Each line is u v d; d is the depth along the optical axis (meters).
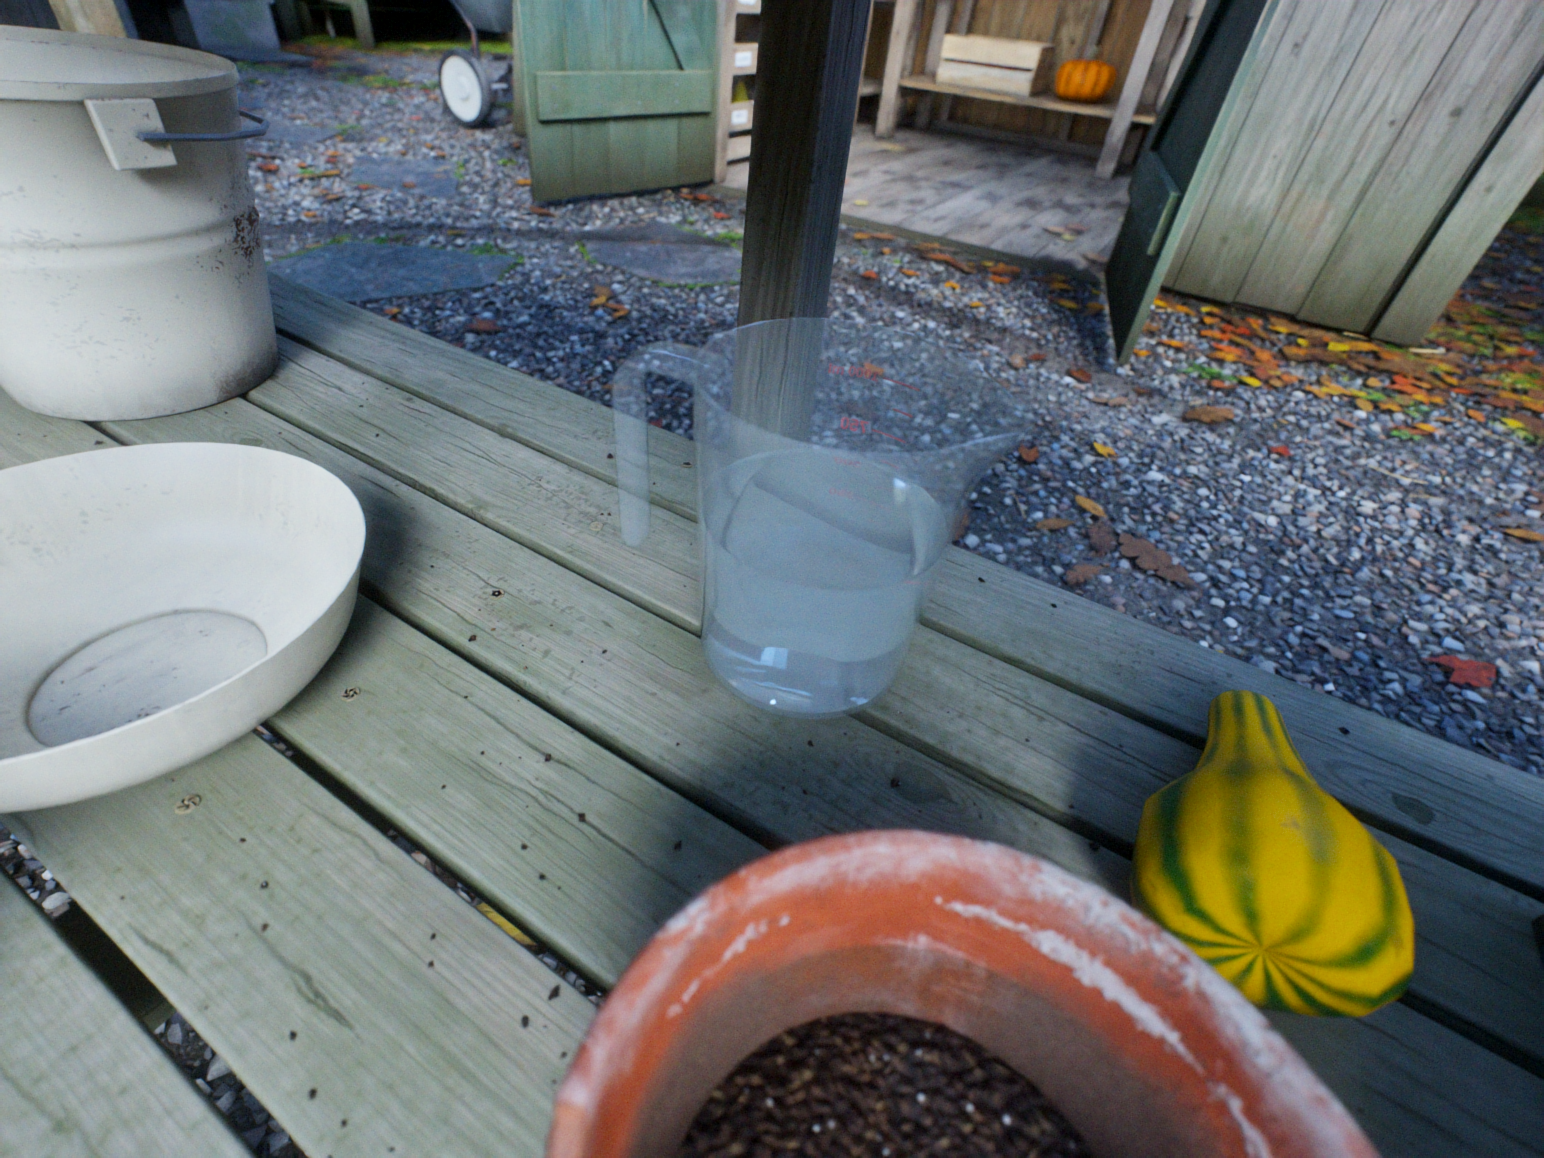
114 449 0.355
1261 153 1.670
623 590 0.408
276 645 0.342
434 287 1.530
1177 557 1.001
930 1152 0.186
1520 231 2.723
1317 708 0.375
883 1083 0.198
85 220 0.419
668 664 0.364
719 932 0.172
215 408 0.517
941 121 3.715
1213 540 1.041
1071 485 1.119
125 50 0.520
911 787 0.319
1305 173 1.649
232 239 0.484
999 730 0.347
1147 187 1.511
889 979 0.207
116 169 0.406
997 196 2.625
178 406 0.502
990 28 3.480
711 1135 0.187
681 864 0.284
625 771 0.314
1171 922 0.245
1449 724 0.793
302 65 3.688
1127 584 0.942
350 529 0.346
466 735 0.322
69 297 0.436
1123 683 0.378
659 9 1.970
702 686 0.354
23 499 0.341
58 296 0.434
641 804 0.302
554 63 1.872
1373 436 1.342
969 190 2.672
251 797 0.291
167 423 0.497
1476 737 0.788
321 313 0.657
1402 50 1.497
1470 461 1.286
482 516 0.449
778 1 0.366
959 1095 0.197
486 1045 0.232
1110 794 0.324
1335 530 1.084
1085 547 1.001
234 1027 0.231
